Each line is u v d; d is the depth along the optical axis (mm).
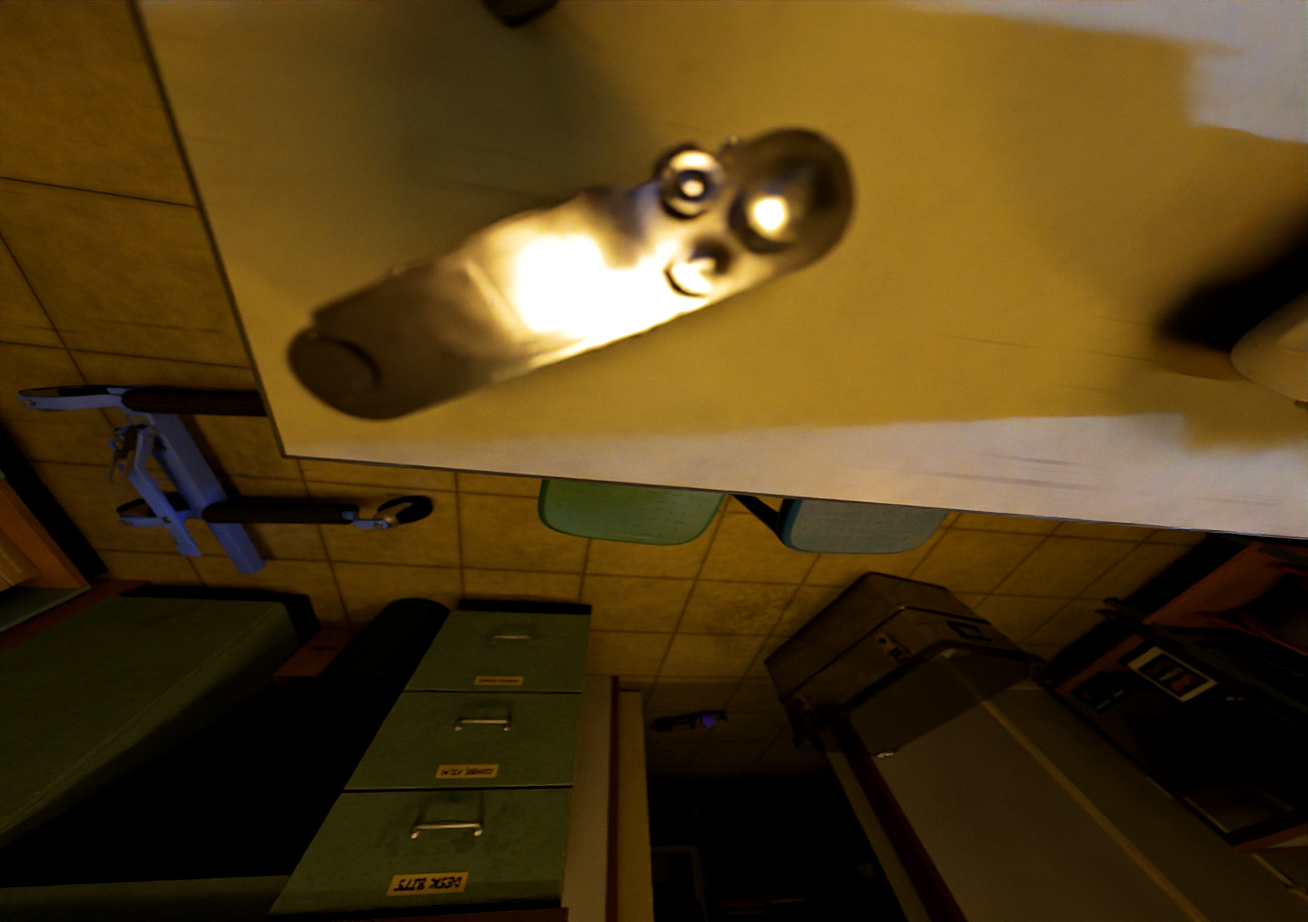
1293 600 1324
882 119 109
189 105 99
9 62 565
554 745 810
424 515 957
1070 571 1365
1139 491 193
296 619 1161
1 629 873
